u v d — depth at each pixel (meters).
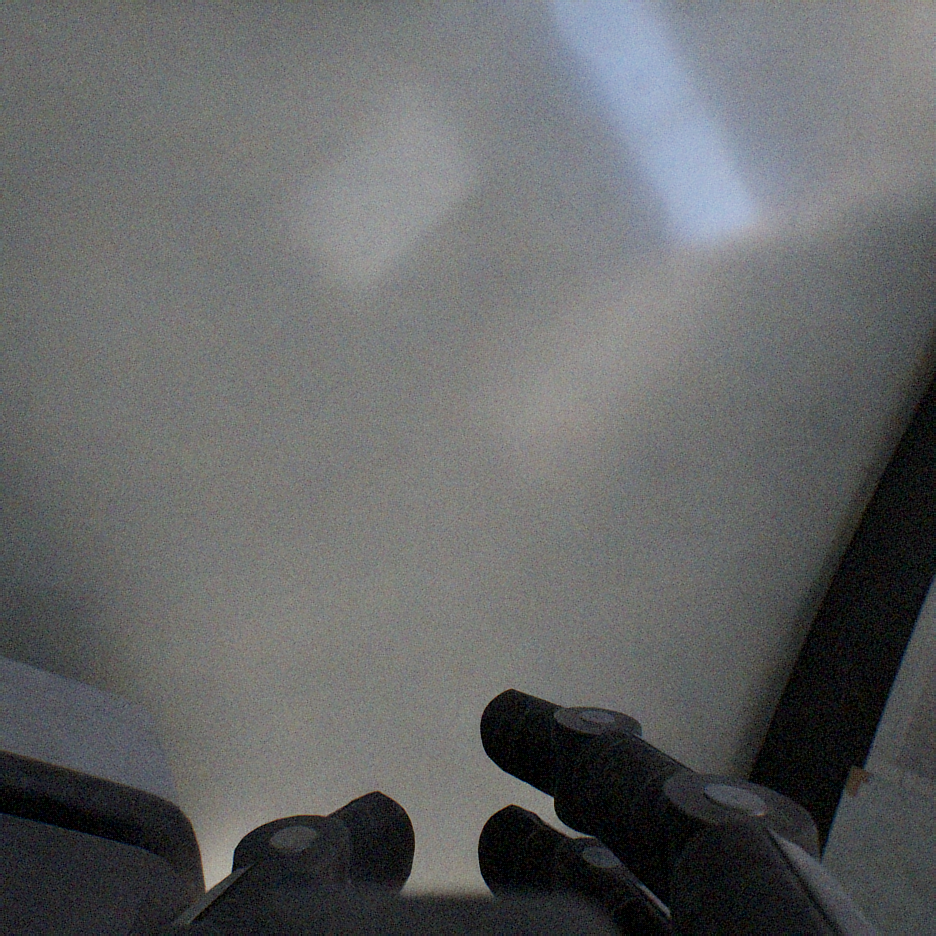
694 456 0.626
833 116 0.738
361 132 0.444
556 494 0.534
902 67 0.804
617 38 0.570
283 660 0.411
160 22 0.383
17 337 0.344
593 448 0.556
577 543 0.545
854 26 0.752
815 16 0.715
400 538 0.455
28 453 0.345
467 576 0.485
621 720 0.119
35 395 0.347
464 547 0.484
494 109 0.502
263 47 0.411
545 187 0.529
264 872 0.108
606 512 0.564
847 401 0.761
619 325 0.574
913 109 0.819
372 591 0.443
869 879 0.492
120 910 0.187
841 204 0.751
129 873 0.194
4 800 0.192
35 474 0.346
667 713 0.599
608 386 0.567
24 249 0.346
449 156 0.481
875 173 0.783
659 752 0.103
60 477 0.351
